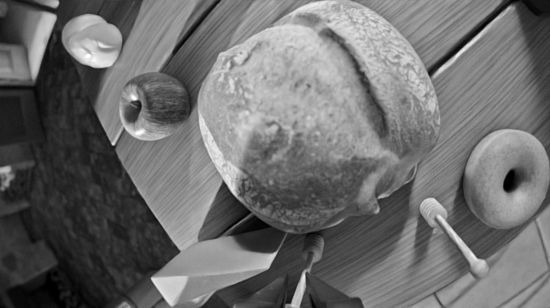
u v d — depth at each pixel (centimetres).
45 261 216.4
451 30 16.4
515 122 15.7
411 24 17.5
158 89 20.3
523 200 13.6
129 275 162.5
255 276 27.2
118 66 28.5
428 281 20.9
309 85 11.9
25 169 200.9
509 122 15.9
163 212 29.9
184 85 25.4
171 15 24.5
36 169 202.9
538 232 70.4
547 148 14.6
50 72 159.8
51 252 231.7
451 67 17.1
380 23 13.0
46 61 161.2
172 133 25.1
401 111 12.4
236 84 13.6
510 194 14.7
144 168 29.7
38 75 171.2
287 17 14.8
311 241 22.5
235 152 14.7
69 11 31.5
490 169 14.3
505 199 14.3
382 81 11.7
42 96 171.4
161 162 28.4
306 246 21.7
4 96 140.8
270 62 12.7
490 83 16.0
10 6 201.4
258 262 17.7
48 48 157.7
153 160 28.8
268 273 26.5
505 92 15.6
